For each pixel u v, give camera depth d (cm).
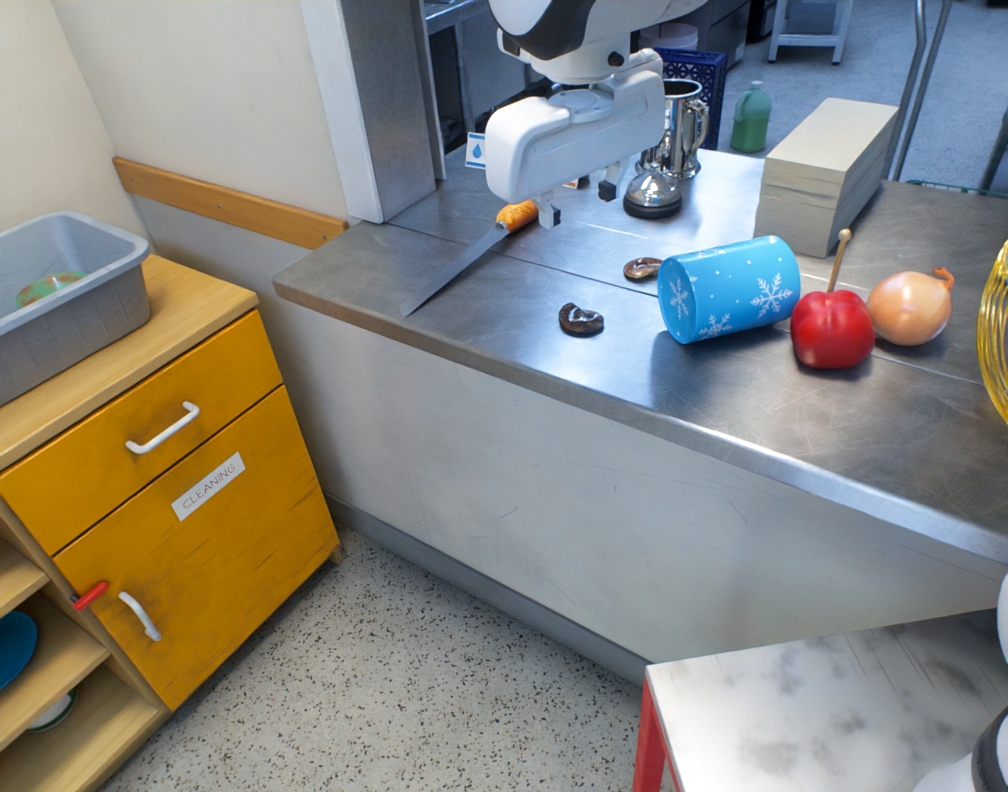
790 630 111.8
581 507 123.9
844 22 405.7
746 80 412.3
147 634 129.9
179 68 115.6
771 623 113.4
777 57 438.8
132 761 143.5
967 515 60.6
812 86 397.5
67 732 139.7
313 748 142.8
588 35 49.9
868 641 69.2
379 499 166.8
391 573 173.1
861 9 503.0
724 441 69.8
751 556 107.0
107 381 110.2
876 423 69.5
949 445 66.7
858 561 95.8
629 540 121.7
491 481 135.2
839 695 65.5
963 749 61.2
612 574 130.6
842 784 59.9
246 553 145.5
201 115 119.6
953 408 70.3
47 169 133.2
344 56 93.0
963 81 386.6
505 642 157.2
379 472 158.8
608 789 133.1
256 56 104.1
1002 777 46.5
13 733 117.3
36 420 104.3
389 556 177.0
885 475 64.5
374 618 164.1
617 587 132.1
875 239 94.9
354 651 158.2
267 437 139.8
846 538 94.6
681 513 110.2
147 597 128.1
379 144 102.6
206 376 123.1
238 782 139.0
